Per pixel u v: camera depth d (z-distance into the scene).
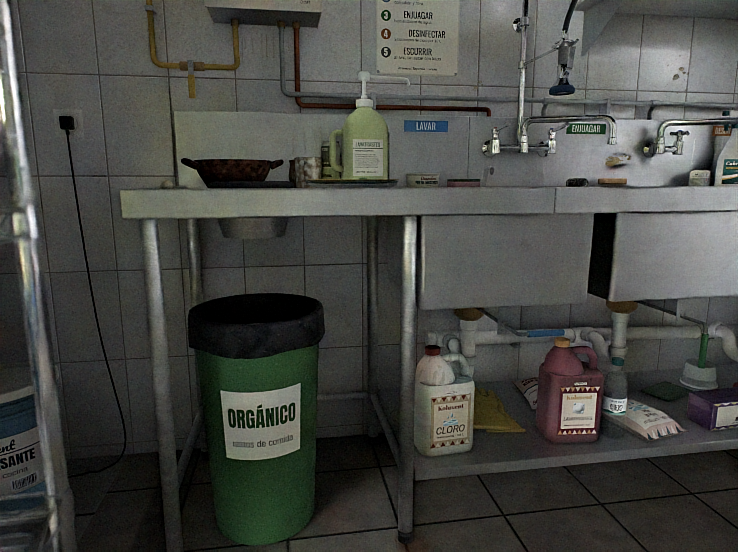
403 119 1.673
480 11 1.685
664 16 1.790
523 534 1.353
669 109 1.855
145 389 1.721
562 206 1.186
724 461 1.702
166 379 1.148
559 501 1.492
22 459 1.407
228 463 1.265
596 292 1.378
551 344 1.946
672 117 1.863
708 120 1.687
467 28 1.686
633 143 1.822
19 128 0.557
